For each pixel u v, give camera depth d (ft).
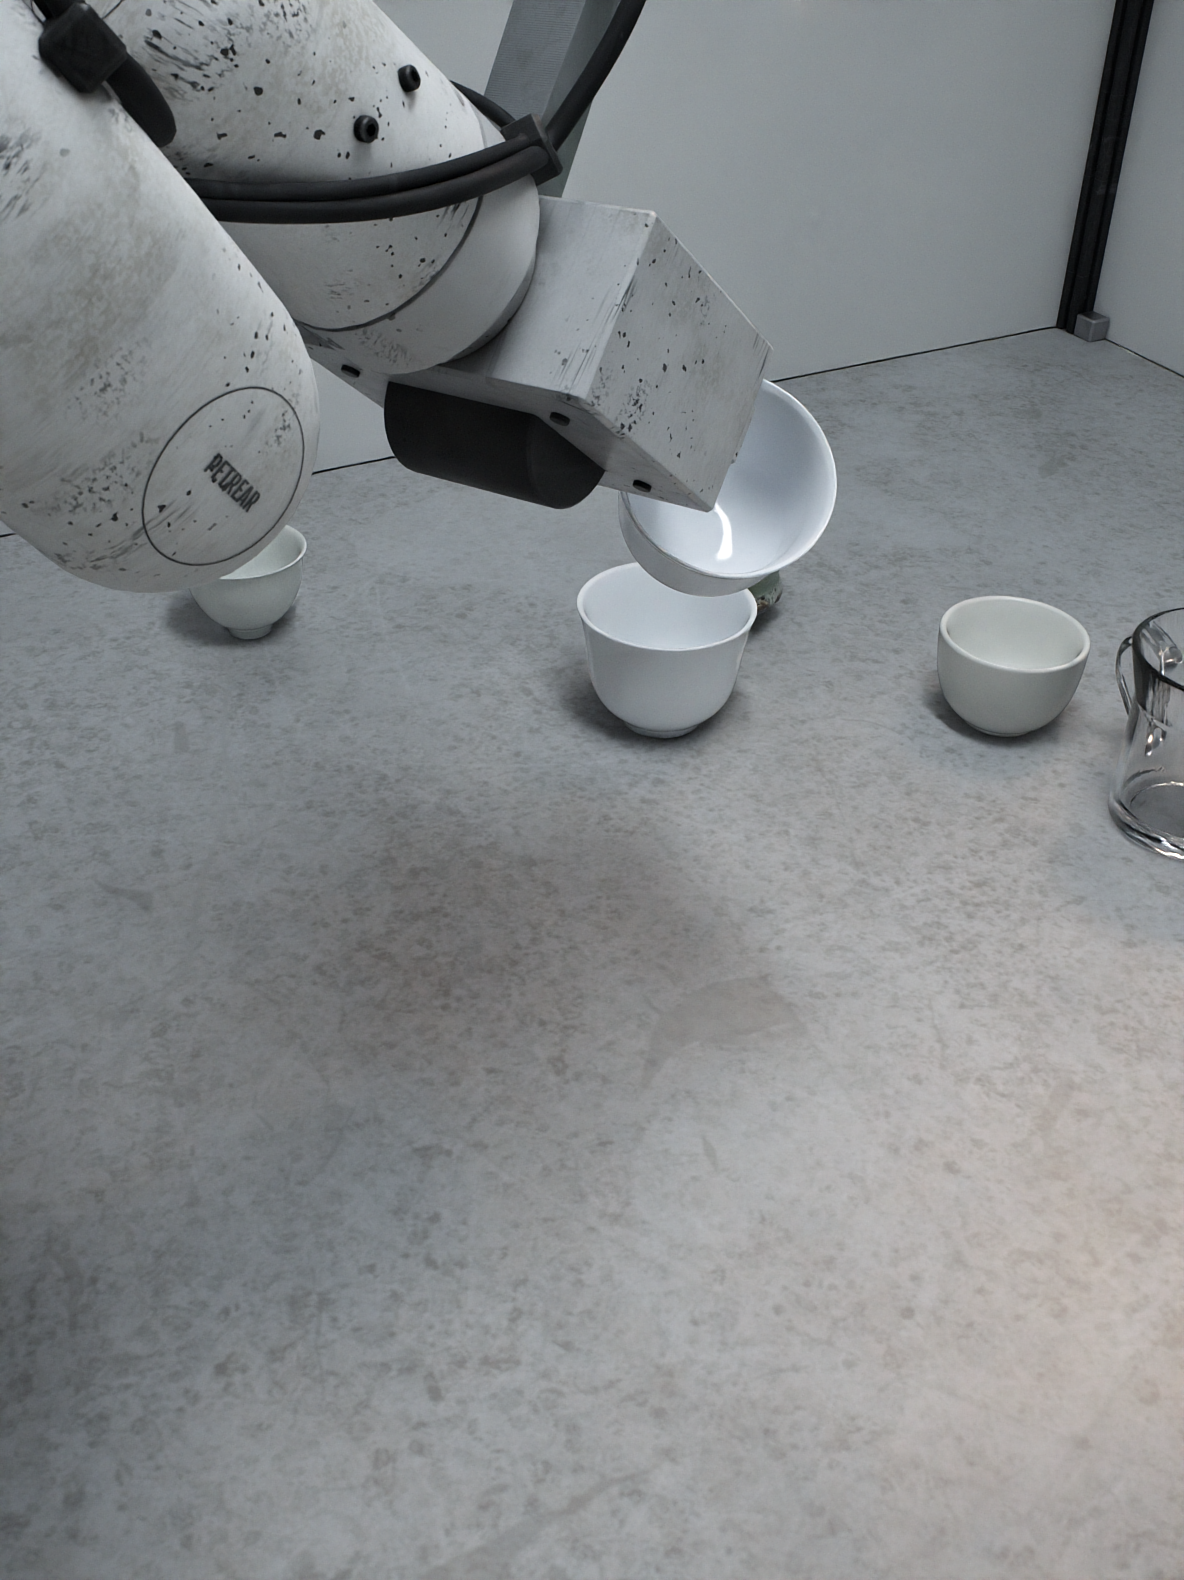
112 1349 1.831
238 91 1.195
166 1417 1.765
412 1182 2.034
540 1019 2.270
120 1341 1.839
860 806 2.685
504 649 3.048
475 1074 2.184
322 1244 1.955
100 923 2.406
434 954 2.372
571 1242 1.967
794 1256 1.958
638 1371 1.827
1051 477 3.703
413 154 1.342
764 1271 1.940
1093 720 2.908
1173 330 4.198
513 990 2.315
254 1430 1.755
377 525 3.432
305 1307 1.883
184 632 3.069
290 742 2.790
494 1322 1.873
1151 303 4.237
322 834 2.589
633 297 1.527
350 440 3.625
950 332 4.300
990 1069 2.215
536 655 3.034
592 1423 1.773
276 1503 1.689
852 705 2.926
